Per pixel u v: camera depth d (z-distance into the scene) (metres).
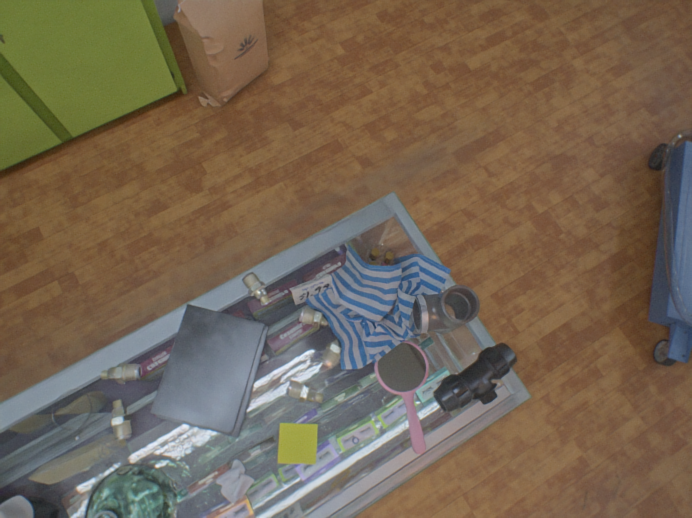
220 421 0.981
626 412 1.994
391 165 2.248
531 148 2.311
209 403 0.990
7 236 2.062
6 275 2.017
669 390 2.028
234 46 1.985
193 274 2.059
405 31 2.459
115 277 2.038
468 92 2.379
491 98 2.376
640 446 1.960
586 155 2.316
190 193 2.159
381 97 2.345
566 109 2.381
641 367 2.049
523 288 2.118
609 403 2.001
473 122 2.334
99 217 2.106
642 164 2.319
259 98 2.309
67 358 1.939
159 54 1.955
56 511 0.931
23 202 2.107
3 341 1.944
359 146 2.267
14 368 1.918
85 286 2.021
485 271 2.130
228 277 2.063
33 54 1.665
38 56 1.681
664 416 1.998
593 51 2.485
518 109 2.367
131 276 2.043
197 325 1.032
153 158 2.196
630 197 2.267
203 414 0.983
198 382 1.000
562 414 1.979
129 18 1.741
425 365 1.051
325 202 2.180
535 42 2.482
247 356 1.019
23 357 1.931
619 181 2.287
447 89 2.377
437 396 0.995
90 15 1.652
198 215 2.132
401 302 1.024
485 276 2.124
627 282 2.150
